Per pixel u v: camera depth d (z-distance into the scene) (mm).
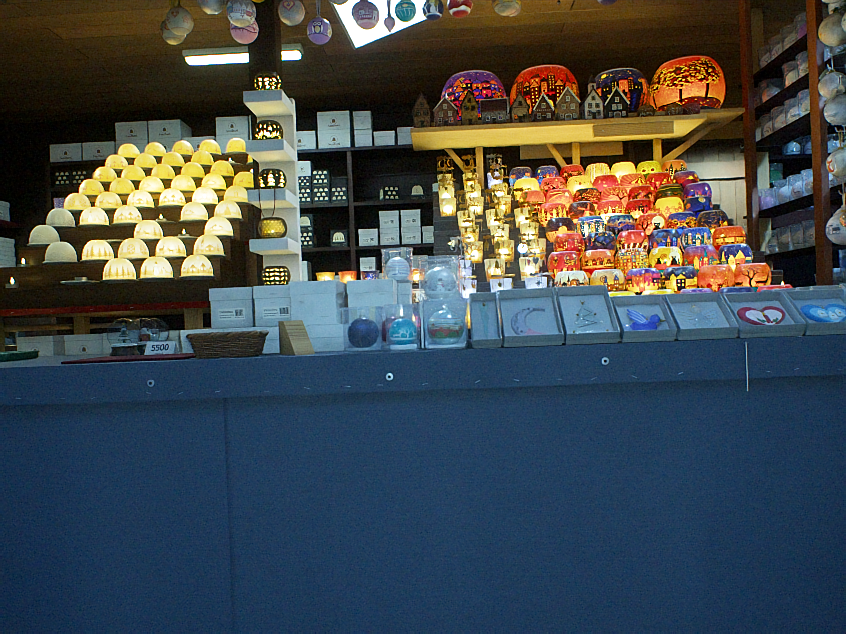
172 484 1409
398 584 1385
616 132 2764
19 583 1419
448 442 1383
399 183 4336
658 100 2949
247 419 1396
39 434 1412
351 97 4172
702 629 1356
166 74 3662
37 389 1395
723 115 2911
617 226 2453
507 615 1383
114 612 1405
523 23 3202
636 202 2575
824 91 2049
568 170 2935
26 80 3658
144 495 1409
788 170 3329
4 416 1412
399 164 4335
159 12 2935
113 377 1390
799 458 1364
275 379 1379
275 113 2151
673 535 1364
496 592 1383
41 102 4020
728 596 1364
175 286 2152
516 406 1378
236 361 1382
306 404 1392
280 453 1395
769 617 1368
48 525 1411
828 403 1360
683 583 1360
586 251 2252
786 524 1366
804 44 2607
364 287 1599
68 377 1393
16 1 2779
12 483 1416
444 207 2731
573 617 1383
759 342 1348
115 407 1407
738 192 4292
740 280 2111
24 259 2407
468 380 1367
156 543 1411
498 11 1994
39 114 4241
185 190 2748
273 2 2366
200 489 1405
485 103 2810
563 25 3245
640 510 1374
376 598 1387
